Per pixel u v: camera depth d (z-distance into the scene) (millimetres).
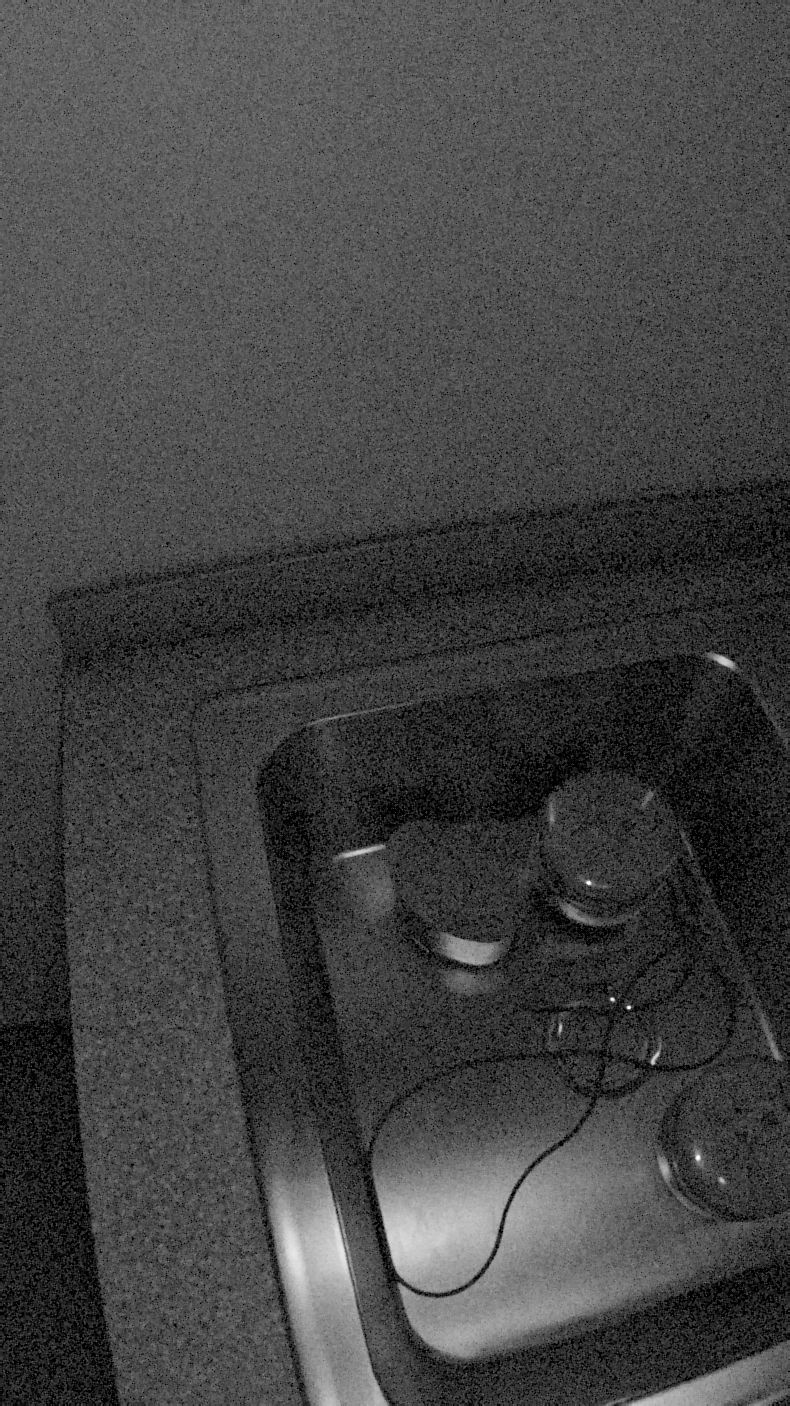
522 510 587
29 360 408
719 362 513
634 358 499
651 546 632
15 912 892
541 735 629
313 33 309
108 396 440
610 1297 480
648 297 463
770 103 368
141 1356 330
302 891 641
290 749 561
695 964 625
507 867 617
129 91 311
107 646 583
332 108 341
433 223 402
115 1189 380
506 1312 477
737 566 647
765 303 480
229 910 472
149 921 471
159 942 464
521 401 510
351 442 508
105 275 383
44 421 441
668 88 357
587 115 365
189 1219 373
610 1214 515
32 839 779
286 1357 333
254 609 590
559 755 655
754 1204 445
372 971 626
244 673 580
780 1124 470
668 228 427
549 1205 521
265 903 477
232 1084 417
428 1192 528
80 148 327
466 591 626
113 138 327
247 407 470
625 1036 593
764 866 585
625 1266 493
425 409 500
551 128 368
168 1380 323
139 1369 325
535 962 630
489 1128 555
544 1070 579
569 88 351
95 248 369
